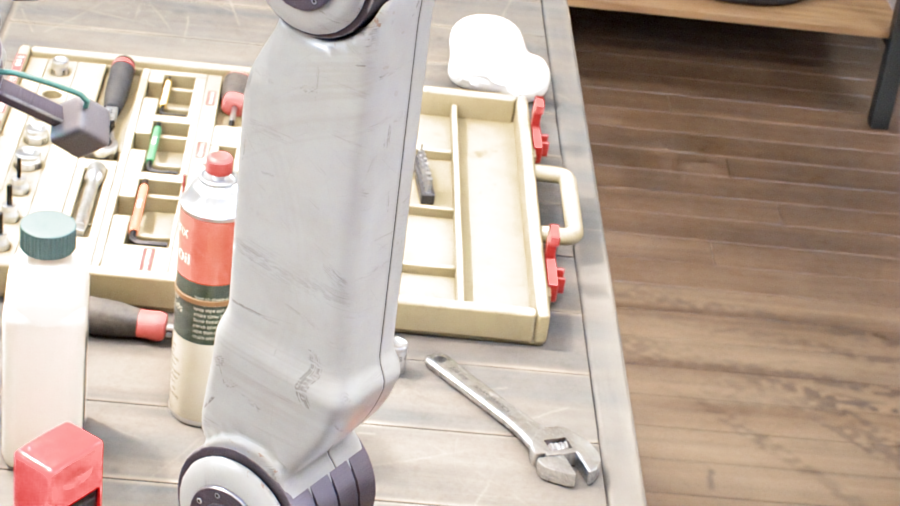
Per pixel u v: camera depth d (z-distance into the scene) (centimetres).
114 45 225.1
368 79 86.1
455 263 190.4
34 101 108.7
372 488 102.3
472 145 213.1
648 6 422.0
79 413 156.1
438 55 232.7
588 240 200.0
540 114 211.1
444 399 173.5
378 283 92.8
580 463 166.0
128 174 194.4
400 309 179.9
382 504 160.1
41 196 188.9
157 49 225.5
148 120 204.4
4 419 155.7
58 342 152.0
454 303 180.1
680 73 447.5
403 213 92.3
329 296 91.9
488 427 170.7
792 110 438.0
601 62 447.6
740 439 328.7
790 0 429.9
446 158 209.3
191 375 163.4
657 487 314.8
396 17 85.3
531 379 177.7
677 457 322.4
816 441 330.8
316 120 88.4
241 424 98.1
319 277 91.8
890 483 323.0
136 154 198.1
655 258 376.0
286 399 95.6
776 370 347.7
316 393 94.2
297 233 91.6
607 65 446.6
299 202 90.8
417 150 208.7
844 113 439.8
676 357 347.6
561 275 189.0
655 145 415.8
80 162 195.4
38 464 144.1
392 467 164.4
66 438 146.9
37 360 152.6
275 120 89.8
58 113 109.2
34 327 151.1
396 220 92.0
